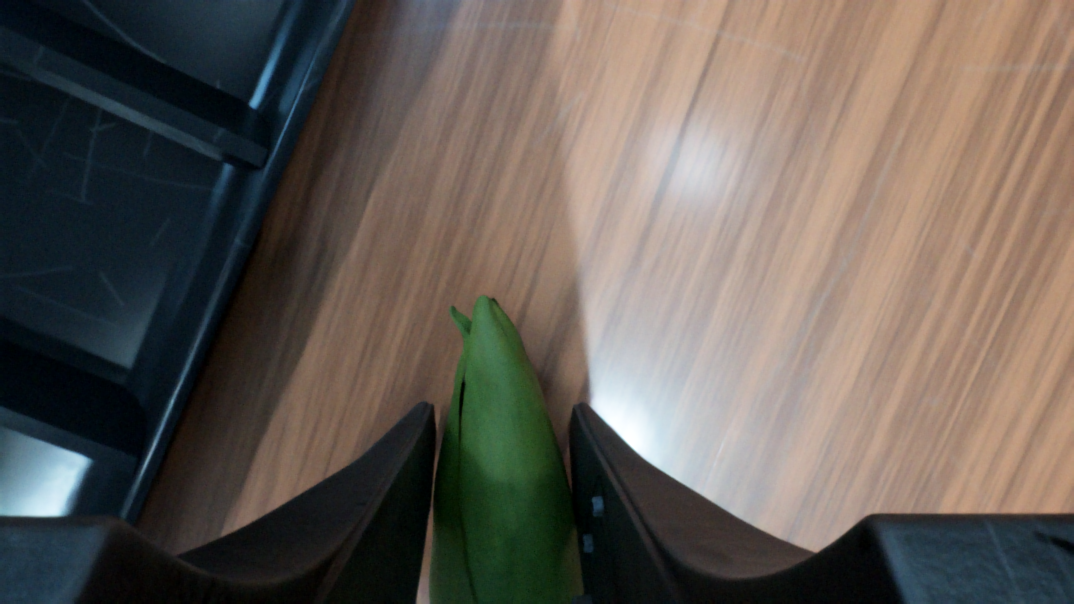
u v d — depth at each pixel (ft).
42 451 0.474
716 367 0.527
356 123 0.473
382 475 0.333
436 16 0.465
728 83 0.490
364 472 0.337
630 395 0.525
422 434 0.416
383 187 0.482
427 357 0.506
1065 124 0.518
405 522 0.374
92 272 0.456
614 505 0.329
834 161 0.507
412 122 0.476
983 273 0.533
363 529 0.278
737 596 0.184
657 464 0.537
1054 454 0.567
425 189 0.485
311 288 0.490
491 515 0.433
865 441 0.550
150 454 0.427
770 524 0.555
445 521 0.447
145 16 0.432
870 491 0.558
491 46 0.472
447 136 0.480
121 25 0.431
